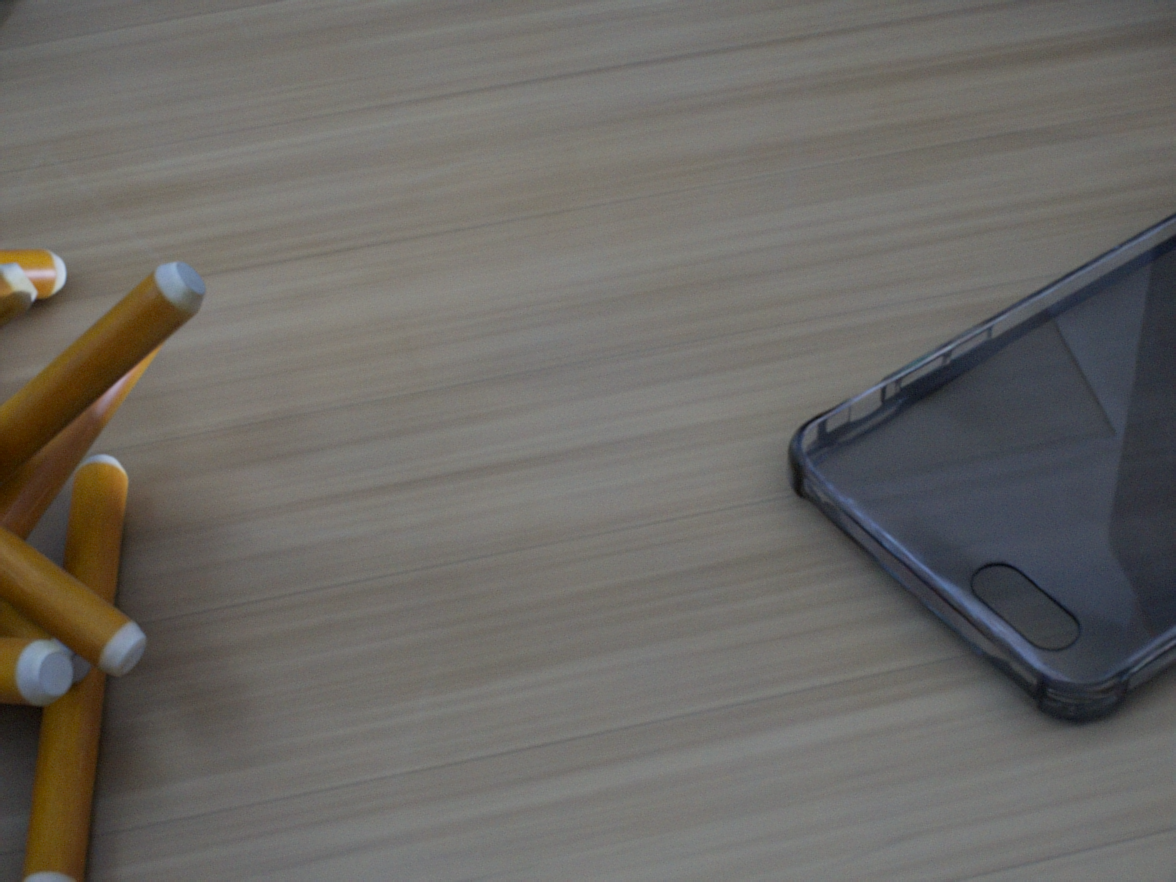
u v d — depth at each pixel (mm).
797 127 572
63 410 446
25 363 525
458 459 503
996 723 455
